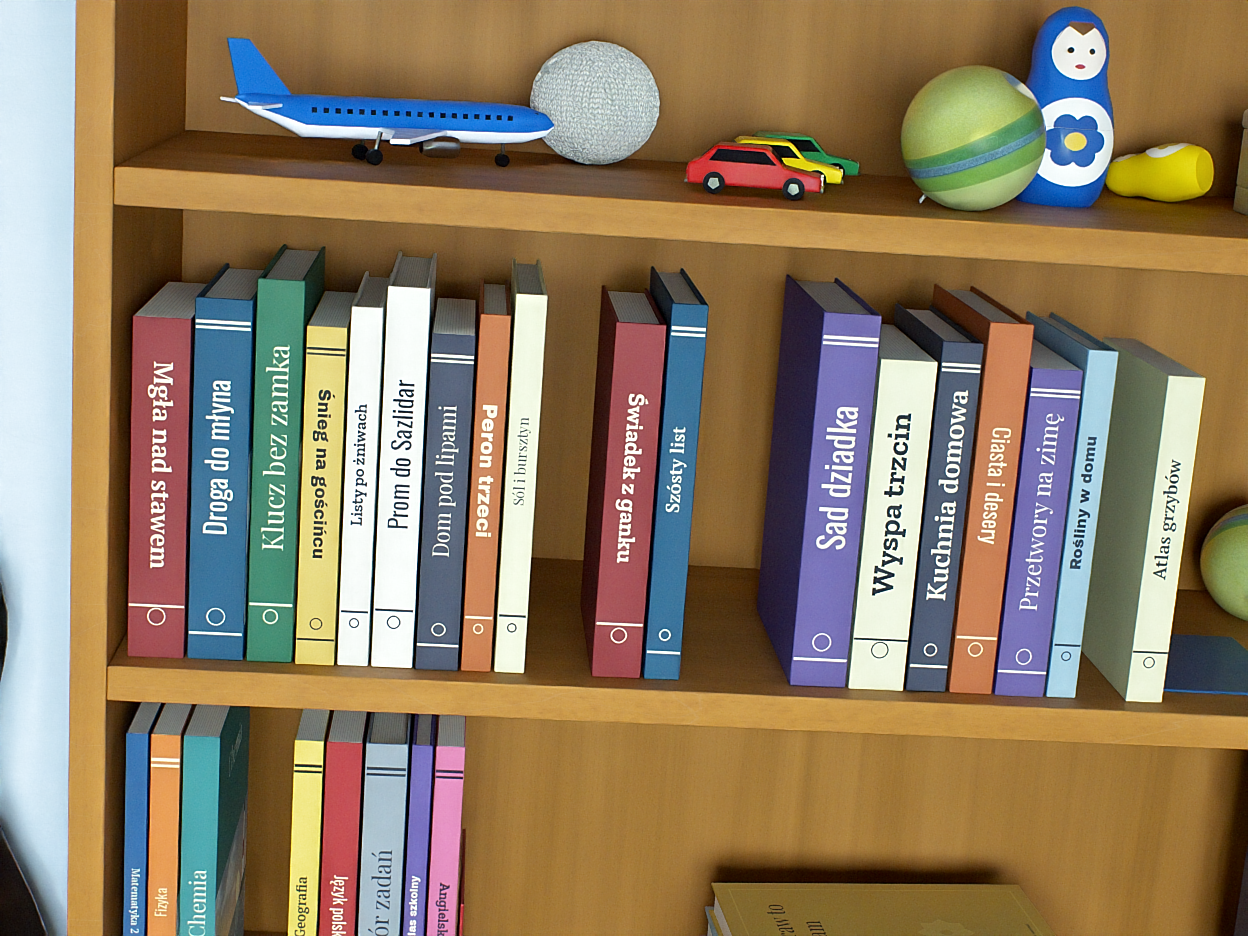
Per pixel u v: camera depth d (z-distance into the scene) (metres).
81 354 1.074
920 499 1.144
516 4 1.302
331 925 1.179
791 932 1.315
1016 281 1.365
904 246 1.092
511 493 1.127
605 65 1.225
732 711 1.146
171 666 1.123
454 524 1.129
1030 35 1.328
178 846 1.164
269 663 1.139
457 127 1.178
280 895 1.431
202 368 1.100
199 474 1.113
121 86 1.065
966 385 1.130
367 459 1.118
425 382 1.111
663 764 1.428
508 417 1.128
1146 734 1.166
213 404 1.105
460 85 1.311
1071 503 1.151
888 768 1.440
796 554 1.164
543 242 1.338
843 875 1.456
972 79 1.113
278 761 1.408
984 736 1.160
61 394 1.350
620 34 1.311
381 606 1.137
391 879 1.175
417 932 1.184
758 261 1.350
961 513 1.147
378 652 1.143
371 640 1.182
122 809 1.198
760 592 1.292
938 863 1.459
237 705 1.127
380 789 1.162
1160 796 1.459
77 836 1.136
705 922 1.458
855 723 1.153
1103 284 1.370
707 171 1.134
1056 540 1.155
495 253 1.338
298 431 1.112
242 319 1.095
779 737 1.429
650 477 1.131
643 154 1.329
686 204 1.079
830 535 1.145
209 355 1.099
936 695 1.166
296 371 1.104
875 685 1.168
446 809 1.168
